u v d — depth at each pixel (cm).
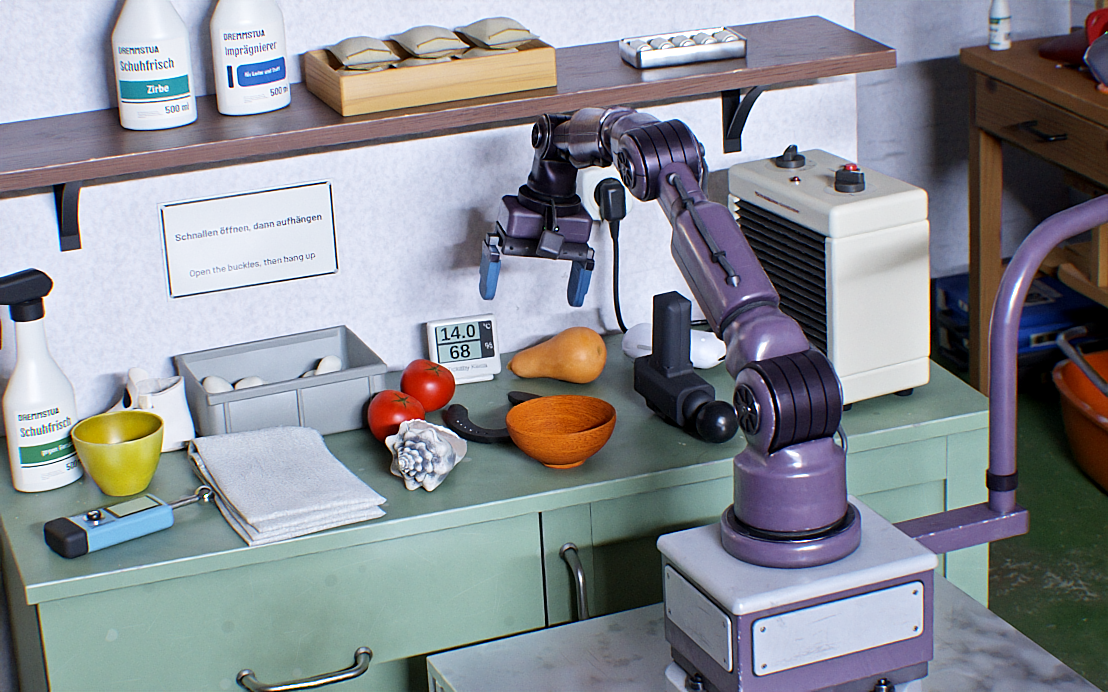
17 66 277.2
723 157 308.3
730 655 223.0
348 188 294.1
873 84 541.7
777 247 283.6
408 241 298.5
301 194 292.3
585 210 274.6
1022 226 564.6
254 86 273.3
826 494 225.0
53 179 259.9
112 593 253.4
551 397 276.0
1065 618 423.8
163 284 290.4
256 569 257.7
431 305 301.9
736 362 227.4
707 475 269.9
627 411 285.2
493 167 299.1
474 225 300.5
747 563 227.0
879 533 231.4
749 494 226.2
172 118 270.5
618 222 299.1
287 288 295.4
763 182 284.0
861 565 225.1
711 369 296.6
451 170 297.5
